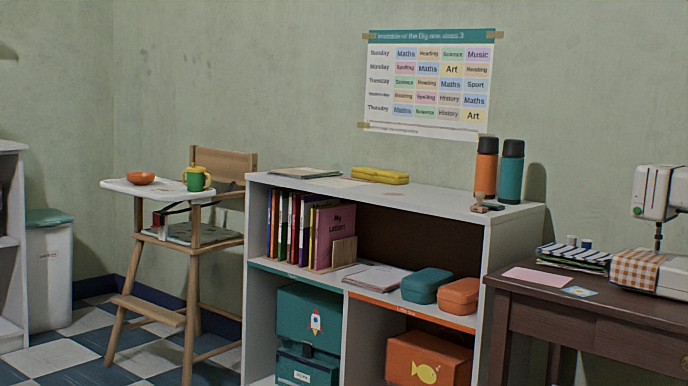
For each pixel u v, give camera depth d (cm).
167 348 289.3
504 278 159.1
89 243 346.0
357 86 242.0
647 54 178.2
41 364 267.3
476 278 200.9
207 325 310.7
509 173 191.3
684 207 146.5
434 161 224.2
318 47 252.2
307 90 257.9
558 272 167.0
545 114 197.9
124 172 345.1
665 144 177.5
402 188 213.6
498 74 206.3
